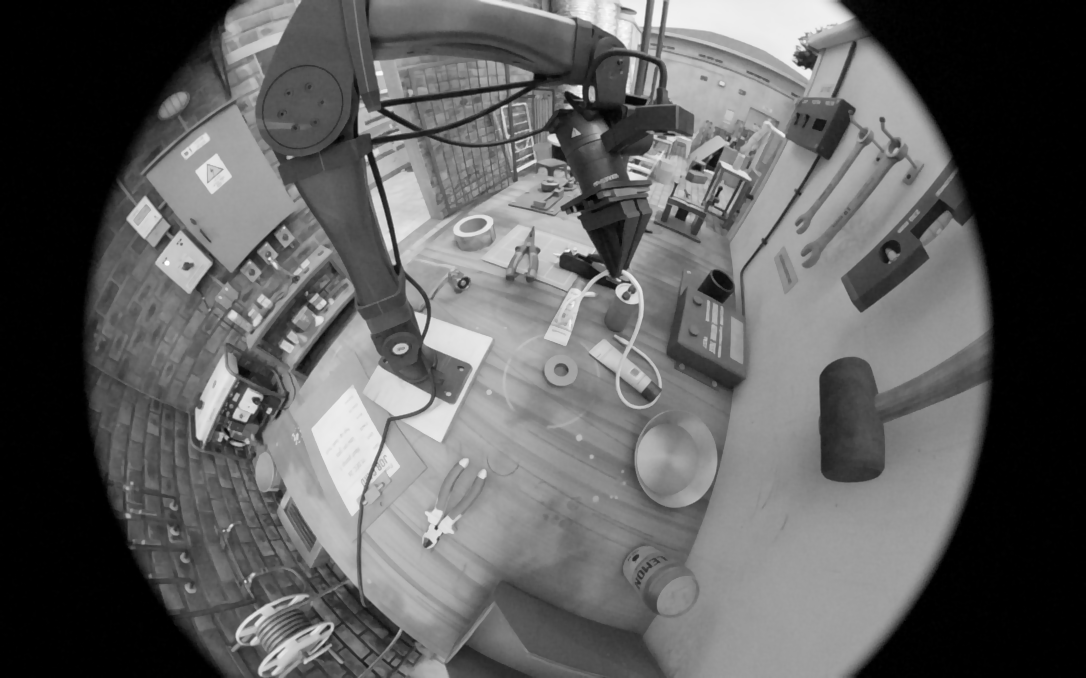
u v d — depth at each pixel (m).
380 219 2.474
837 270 0.147
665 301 0.459
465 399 0.366
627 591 0.209
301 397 0.360
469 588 0.218
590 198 0.210
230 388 0.609
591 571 0.231
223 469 0.518
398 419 0.320
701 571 0.181
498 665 0.139
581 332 0.424
